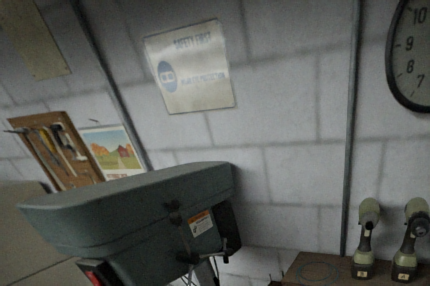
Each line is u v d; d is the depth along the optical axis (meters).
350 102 0.571
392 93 0.526
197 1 0.563
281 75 0.600
